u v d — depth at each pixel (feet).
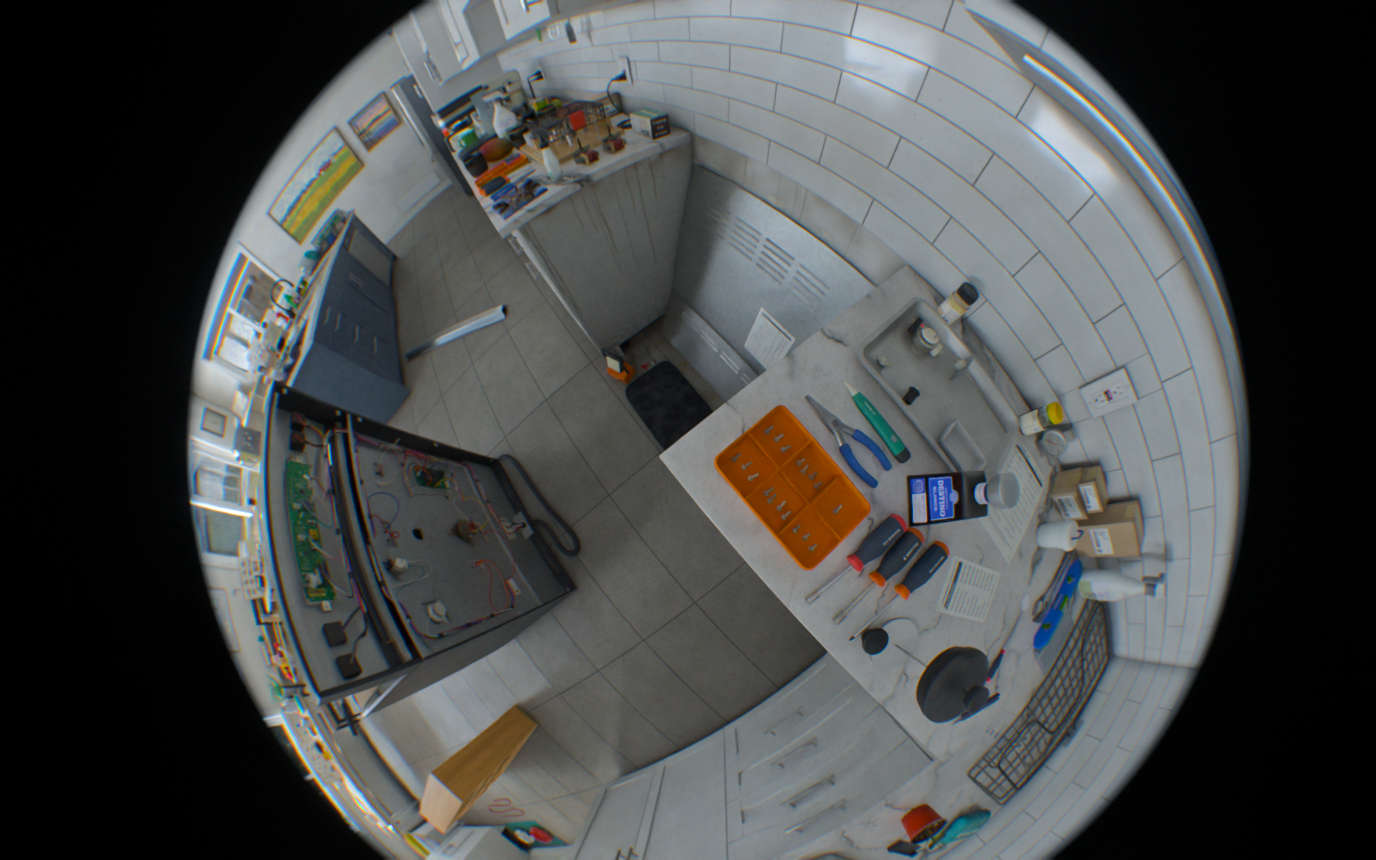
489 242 5.664
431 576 1.942
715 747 2.896
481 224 5.905
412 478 2.415
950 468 1.304
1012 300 1.175
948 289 1.545
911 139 0.957
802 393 1.468
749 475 1.371
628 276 3.439
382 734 2.544
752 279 2.983
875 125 1.035
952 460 1.342
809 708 2.694
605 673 3.740
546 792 2.957
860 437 1.377
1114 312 0.578
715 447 1.411
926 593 1.249
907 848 0.668
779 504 1.343
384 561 1.495
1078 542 1.195
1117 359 0.674
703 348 4.322
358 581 1.117
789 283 2.675
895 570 1.200
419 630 1.431
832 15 0.457
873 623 1.226
